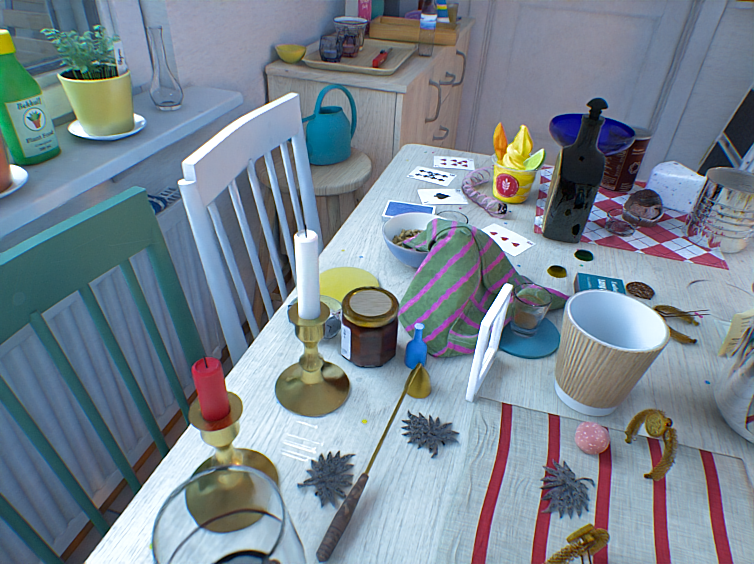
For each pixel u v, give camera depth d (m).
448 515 0.466
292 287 1.844
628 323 0.576
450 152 1.173
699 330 0.702
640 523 0.470
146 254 1.031
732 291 0.781
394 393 0.584
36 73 0.905
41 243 0.549
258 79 1.479
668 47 2.256
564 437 0.543
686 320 0.715
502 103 2.604
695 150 2.381
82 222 0.588
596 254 0.847
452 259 0.661
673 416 0.577
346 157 1.383
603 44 2.325
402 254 0.746
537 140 2.651
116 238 0.639
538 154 0.920
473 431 0.542
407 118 1.517
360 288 0.615
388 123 1.464
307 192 1.123
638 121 2.453
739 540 0.460
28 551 0.901
